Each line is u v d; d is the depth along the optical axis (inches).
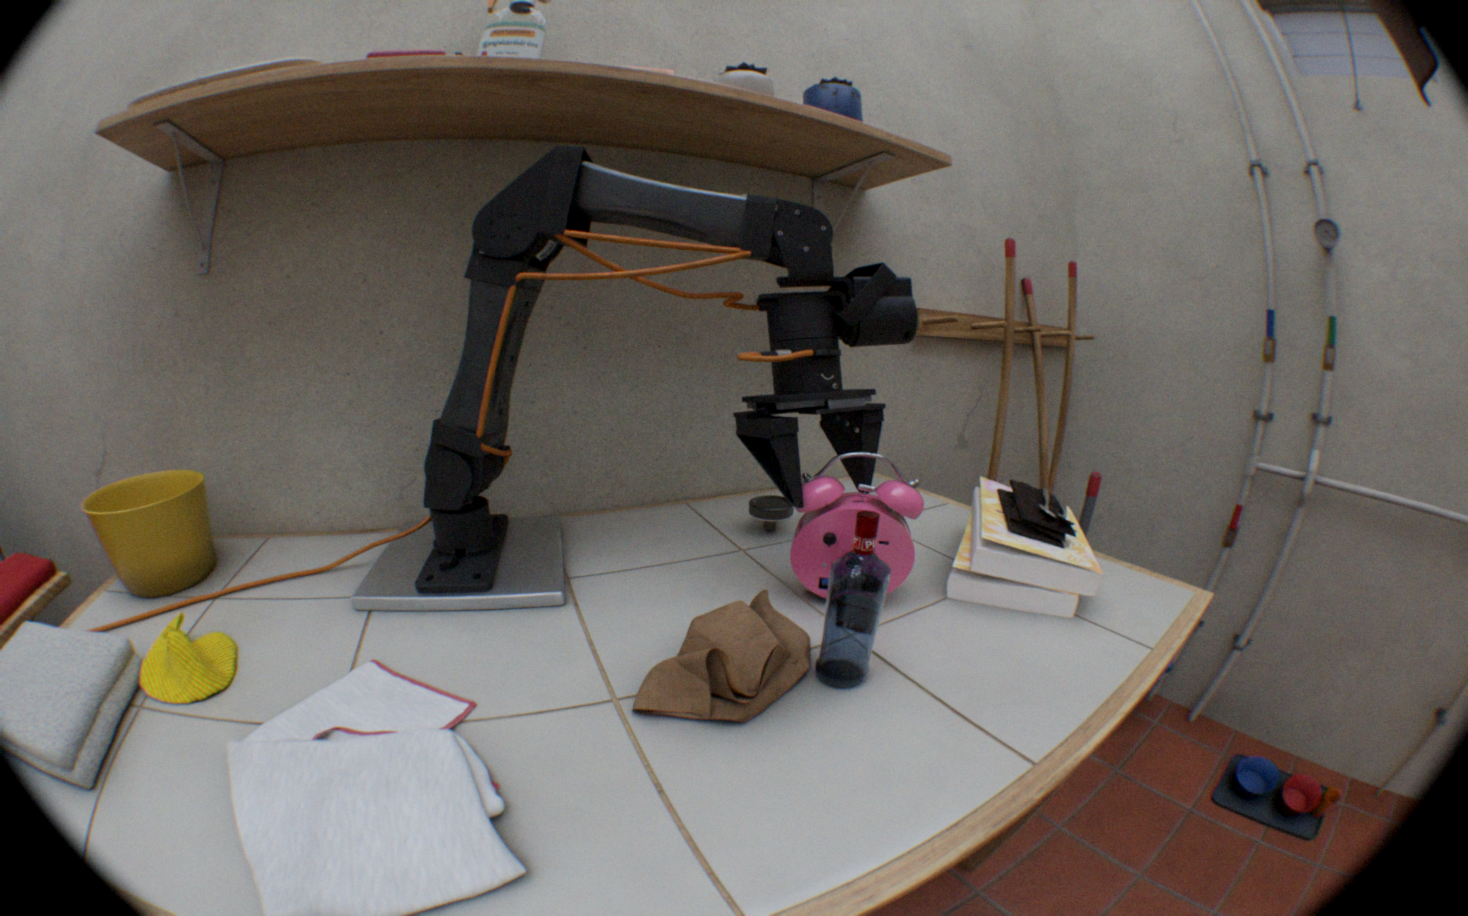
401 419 21.25
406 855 4.53
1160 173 32.50
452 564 16.41
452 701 10.17
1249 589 27.01
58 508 9.82
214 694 6.94
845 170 25.89
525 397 23.89
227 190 14.13
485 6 17.30
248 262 15.86
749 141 22.36
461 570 16.20
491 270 15.03
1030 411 43.85
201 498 13.14
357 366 19.77
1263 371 27.10
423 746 7.60
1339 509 19.35
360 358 19.77
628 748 9.46
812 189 28.57
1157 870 11.68
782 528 24.30
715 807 7.66
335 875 3.17
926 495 29.25
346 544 18.71
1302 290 22.07
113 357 12.18
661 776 8.58
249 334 16.69
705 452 28.98
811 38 26.09
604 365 25.39
